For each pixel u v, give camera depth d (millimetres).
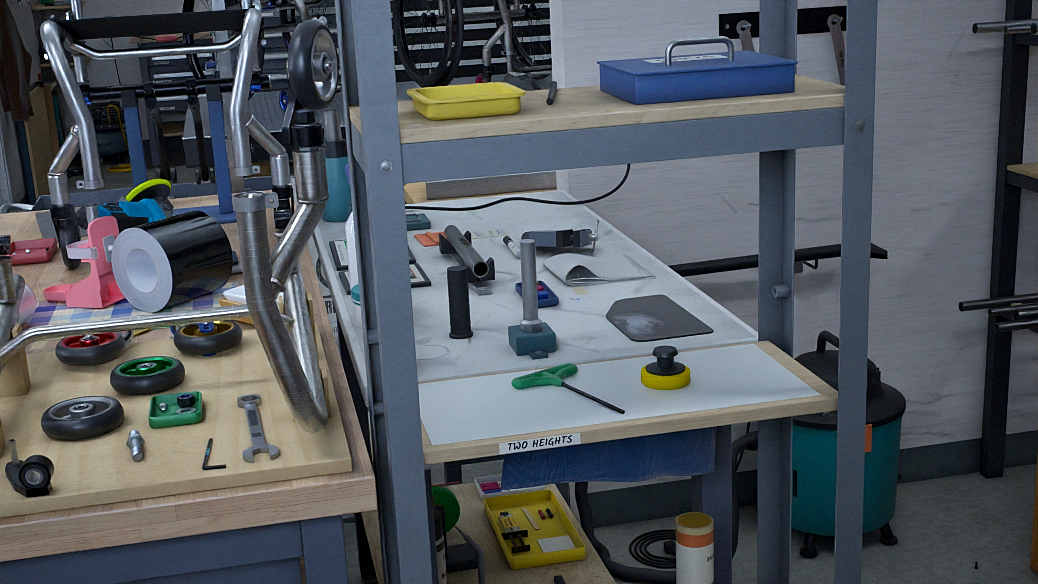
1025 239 3385
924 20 3162
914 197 3282
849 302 1577
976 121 3264
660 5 3009
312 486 1489
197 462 1520
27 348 2044
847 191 1538
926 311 3377
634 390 1673
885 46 3158
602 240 2545
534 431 1555
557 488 3145
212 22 2689
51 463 1456
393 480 1509
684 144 1482
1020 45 3181
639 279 2254
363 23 1365
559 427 1564
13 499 1444
